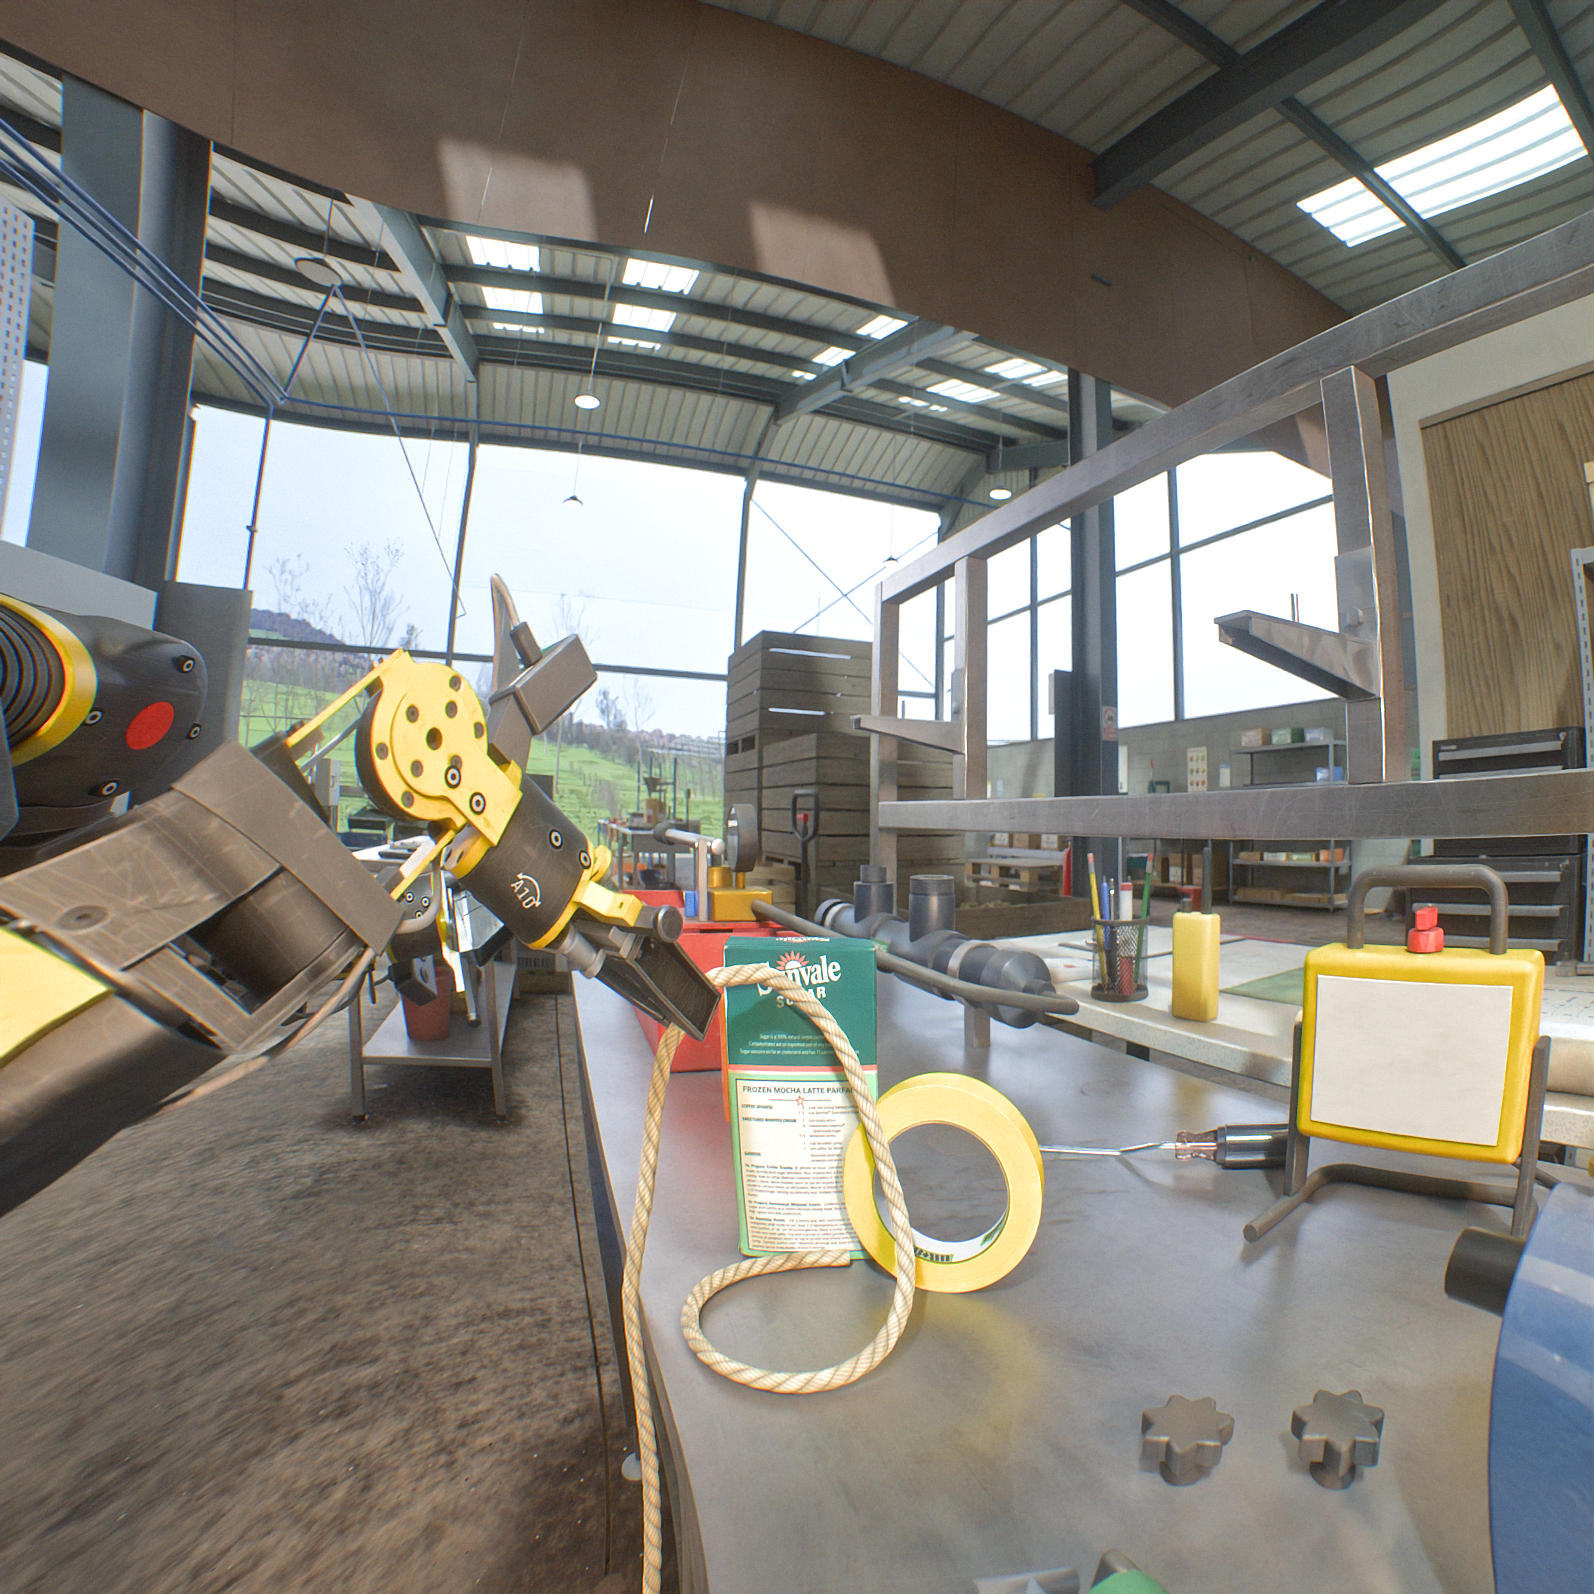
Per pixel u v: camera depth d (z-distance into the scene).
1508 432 2.677
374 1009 3.544
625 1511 1.011
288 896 0.212
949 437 18.200
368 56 3.607
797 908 4.803
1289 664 0.603
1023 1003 0.741
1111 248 6.920
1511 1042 0.374
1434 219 6.845
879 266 5.587
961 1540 0.219
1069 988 1.166
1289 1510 0.223
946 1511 0.233
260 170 5.935
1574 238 0.445
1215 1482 0.242
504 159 4.019
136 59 3.160
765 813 5.494
